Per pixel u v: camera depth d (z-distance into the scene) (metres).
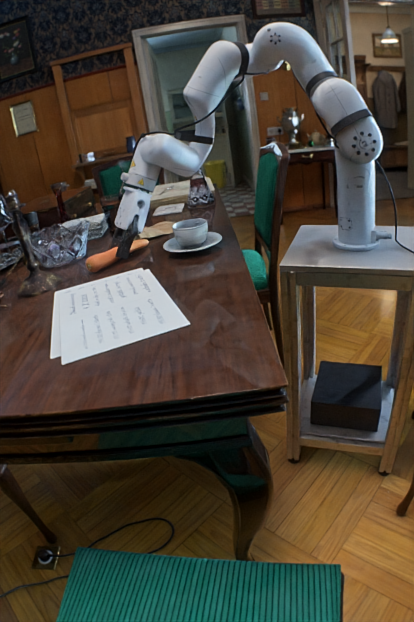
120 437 0.541
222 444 0.545
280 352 1.591
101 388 0.477
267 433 1.345
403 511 0.923
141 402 0.442
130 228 0.903
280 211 1.301
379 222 3.403
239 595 0.439
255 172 3.974
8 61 3.194
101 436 0.540
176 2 3.050
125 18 3.101
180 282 0.754
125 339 0.578
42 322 0.682
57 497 1.180
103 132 3.608
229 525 1.027
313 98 0.752
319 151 3.355
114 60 3.303
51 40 3.143
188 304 0.660
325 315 2.031
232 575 0.472
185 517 1.072
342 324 1.924
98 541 1.015
